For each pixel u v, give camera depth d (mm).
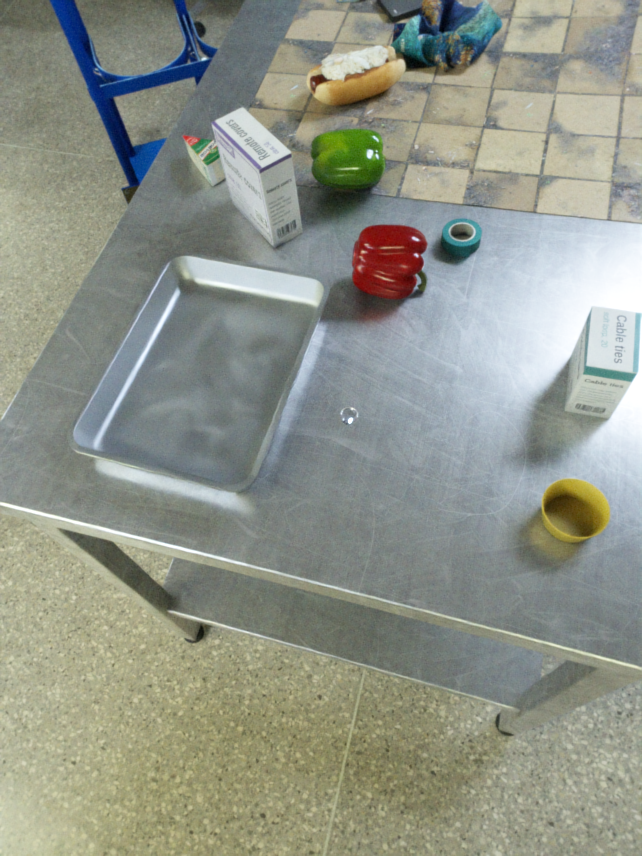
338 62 994
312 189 949
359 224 904
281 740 1379
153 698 1446
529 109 991
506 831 1268
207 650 1487
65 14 1741
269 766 1357
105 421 767
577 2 1110
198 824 1319
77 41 1796
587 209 875
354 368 781
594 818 1268
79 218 2282
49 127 2565
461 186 921
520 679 1149
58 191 2366
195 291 865
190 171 995
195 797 1342
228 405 767
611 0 1100
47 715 1450
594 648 597
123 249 922
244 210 918
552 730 1344
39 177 2416
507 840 1261
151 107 2575
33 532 1680
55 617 1561
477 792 1301
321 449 728
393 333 802
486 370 762
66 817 1350
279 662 1459
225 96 1084
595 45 1050
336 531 677
